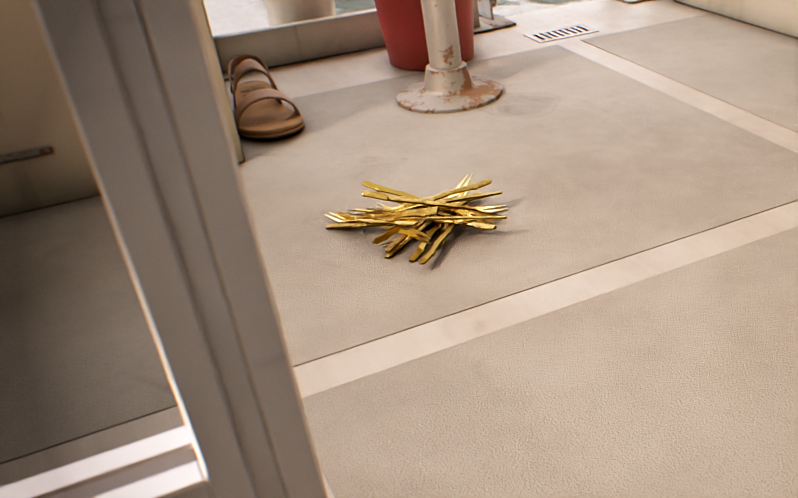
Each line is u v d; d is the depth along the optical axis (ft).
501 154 3.867
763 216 3.241
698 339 2.567
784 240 3.066
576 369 2.467
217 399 1.064
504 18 5.903
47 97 3.422
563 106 4.375
